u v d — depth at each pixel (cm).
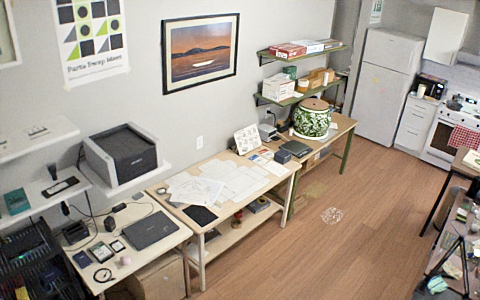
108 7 166.2
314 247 302.3
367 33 444.1
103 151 170.8
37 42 145.7
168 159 252.2
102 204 219.5
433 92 419.4
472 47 392.2
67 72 164.6
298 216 339.7
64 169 185.3
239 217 295.0
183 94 237.0
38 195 162.9
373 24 449.0
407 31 449.1
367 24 432.4
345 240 311.0
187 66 227.7
